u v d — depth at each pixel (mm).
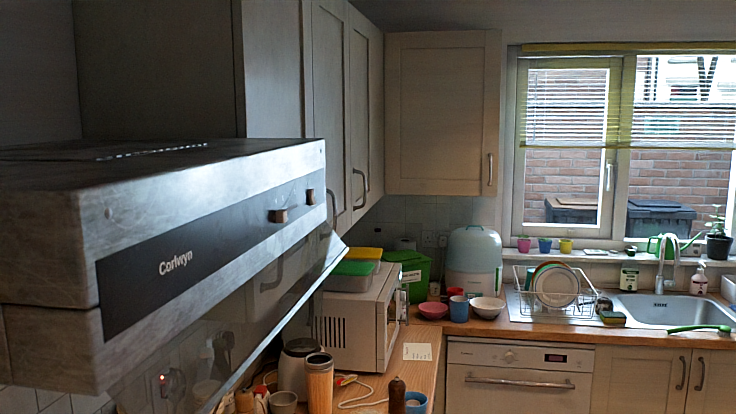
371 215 2857
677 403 2159
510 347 2221
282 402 1609
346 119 1688
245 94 922
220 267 529
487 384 2272
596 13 2485
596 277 2695
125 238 379
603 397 2213
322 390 1547
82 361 349
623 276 2592
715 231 2577
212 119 939
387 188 2483
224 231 536
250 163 597
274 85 1080
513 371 2241
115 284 368
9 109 828
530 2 2531
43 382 358
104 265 356
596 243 2776
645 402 2191
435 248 2824
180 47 926
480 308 2274
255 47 958
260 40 1001
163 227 427
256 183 616
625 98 2627
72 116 968
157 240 418
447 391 2311
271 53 1059
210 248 507
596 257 2652
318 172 869
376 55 2206
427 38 2333
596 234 2789
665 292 2594
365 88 2023
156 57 938
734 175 2614
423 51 2353
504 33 2578
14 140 840
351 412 1603
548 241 2771
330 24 1496
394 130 2430
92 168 454
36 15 874
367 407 1631
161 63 938
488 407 2290
